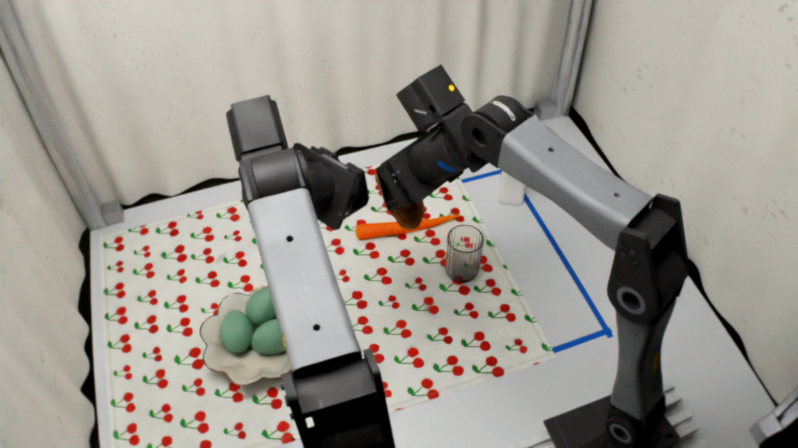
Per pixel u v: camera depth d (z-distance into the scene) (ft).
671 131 3.846
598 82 4.518
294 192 1.932
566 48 4.458
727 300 3.627
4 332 2.458
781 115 2.840
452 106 2.548
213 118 4.094
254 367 3.480
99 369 3.488
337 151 4.803
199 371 3.497
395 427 3.287
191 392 3.408
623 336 2.379
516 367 3.513
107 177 4.164
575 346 3.597
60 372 2.994
